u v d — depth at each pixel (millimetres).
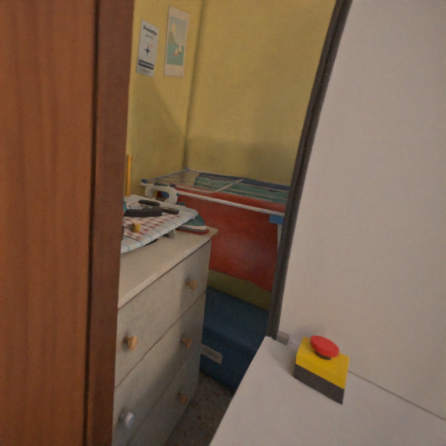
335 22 595
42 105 323
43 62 315
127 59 421
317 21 1469
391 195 597
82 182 392
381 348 649
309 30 1489
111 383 550
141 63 1432
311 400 616
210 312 1610
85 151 385
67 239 390
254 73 1644
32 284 360
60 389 437
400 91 571
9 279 334
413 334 618
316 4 1465
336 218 650
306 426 571
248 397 607
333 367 621
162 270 911
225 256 1344
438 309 593
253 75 1648
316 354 646
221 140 1798
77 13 338
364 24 587
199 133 1873
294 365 687
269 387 631
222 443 529
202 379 1548
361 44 591
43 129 330
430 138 560
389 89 578
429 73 551
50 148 342
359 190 621
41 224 352
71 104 353
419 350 619
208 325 1517
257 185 1580
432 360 612
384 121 587
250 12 1620
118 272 504
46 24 311
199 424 1350
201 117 1850
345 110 615
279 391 626
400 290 615
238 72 1689
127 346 818
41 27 307
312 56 1494
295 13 1512
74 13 334
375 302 640
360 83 598
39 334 385
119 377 854
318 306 698
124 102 433
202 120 1849
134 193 1600
